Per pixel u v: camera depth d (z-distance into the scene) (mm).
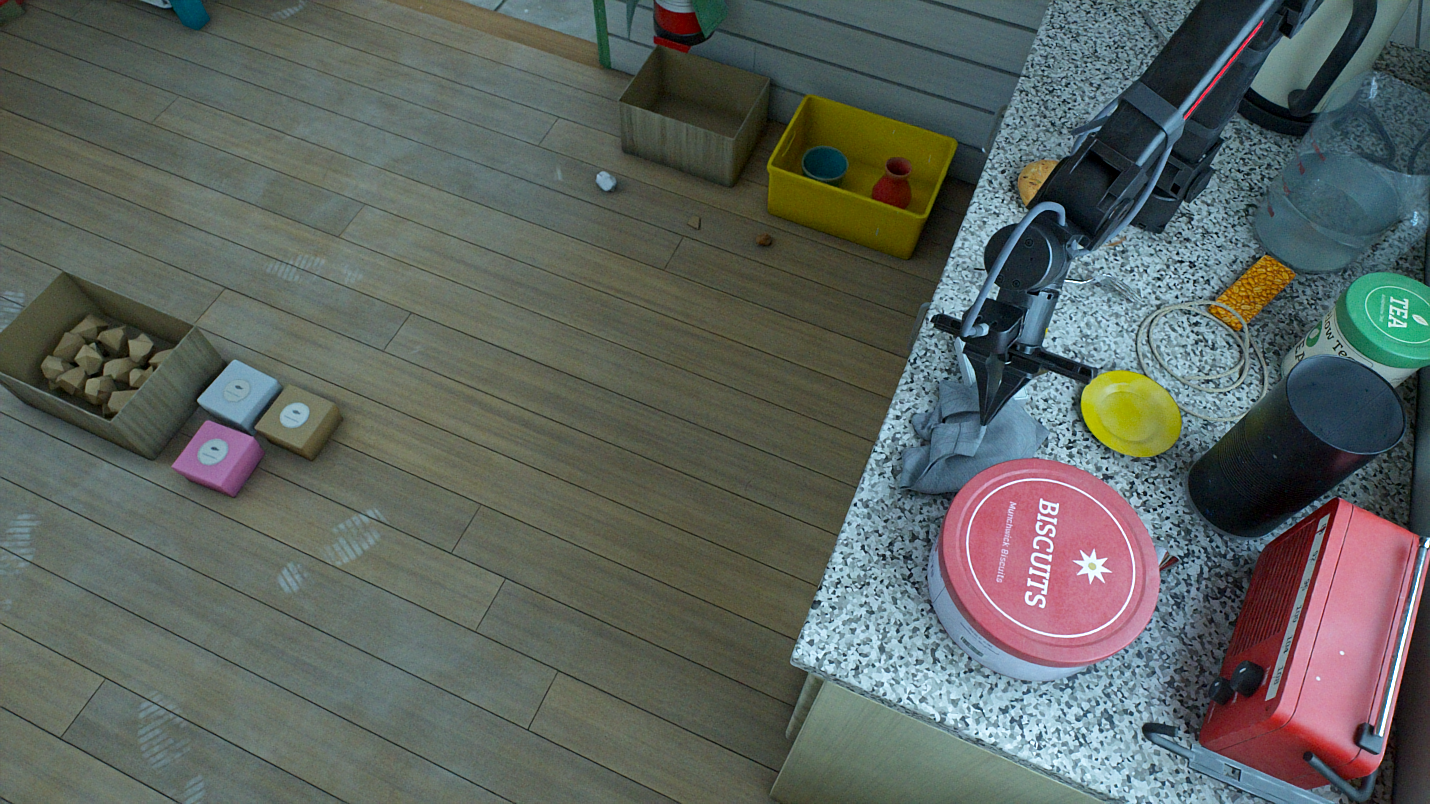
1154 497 988
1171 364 1074
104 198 2349
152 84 2558
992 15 2011
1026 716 873
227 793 1656
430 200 2363
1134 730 868
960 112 2248
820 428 2048
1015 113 1277
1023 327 911
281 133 2472
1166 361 1076
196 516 1921
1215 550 959
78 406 2041
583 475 1982
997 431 993
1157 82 829
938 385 1055
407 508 1937
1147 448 1007
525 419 2048
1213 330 1099
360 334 2154
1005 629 823
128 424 1880
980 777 970
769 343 2159
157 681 1752
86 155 2422
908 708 878
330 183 2386
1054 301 911
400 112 2519
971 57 2115
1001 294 926
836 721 1028
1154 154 847
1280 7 858
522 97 2555
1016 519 877
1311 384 883
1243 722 786
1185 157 1041
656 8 2174
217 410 1968
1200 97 833
